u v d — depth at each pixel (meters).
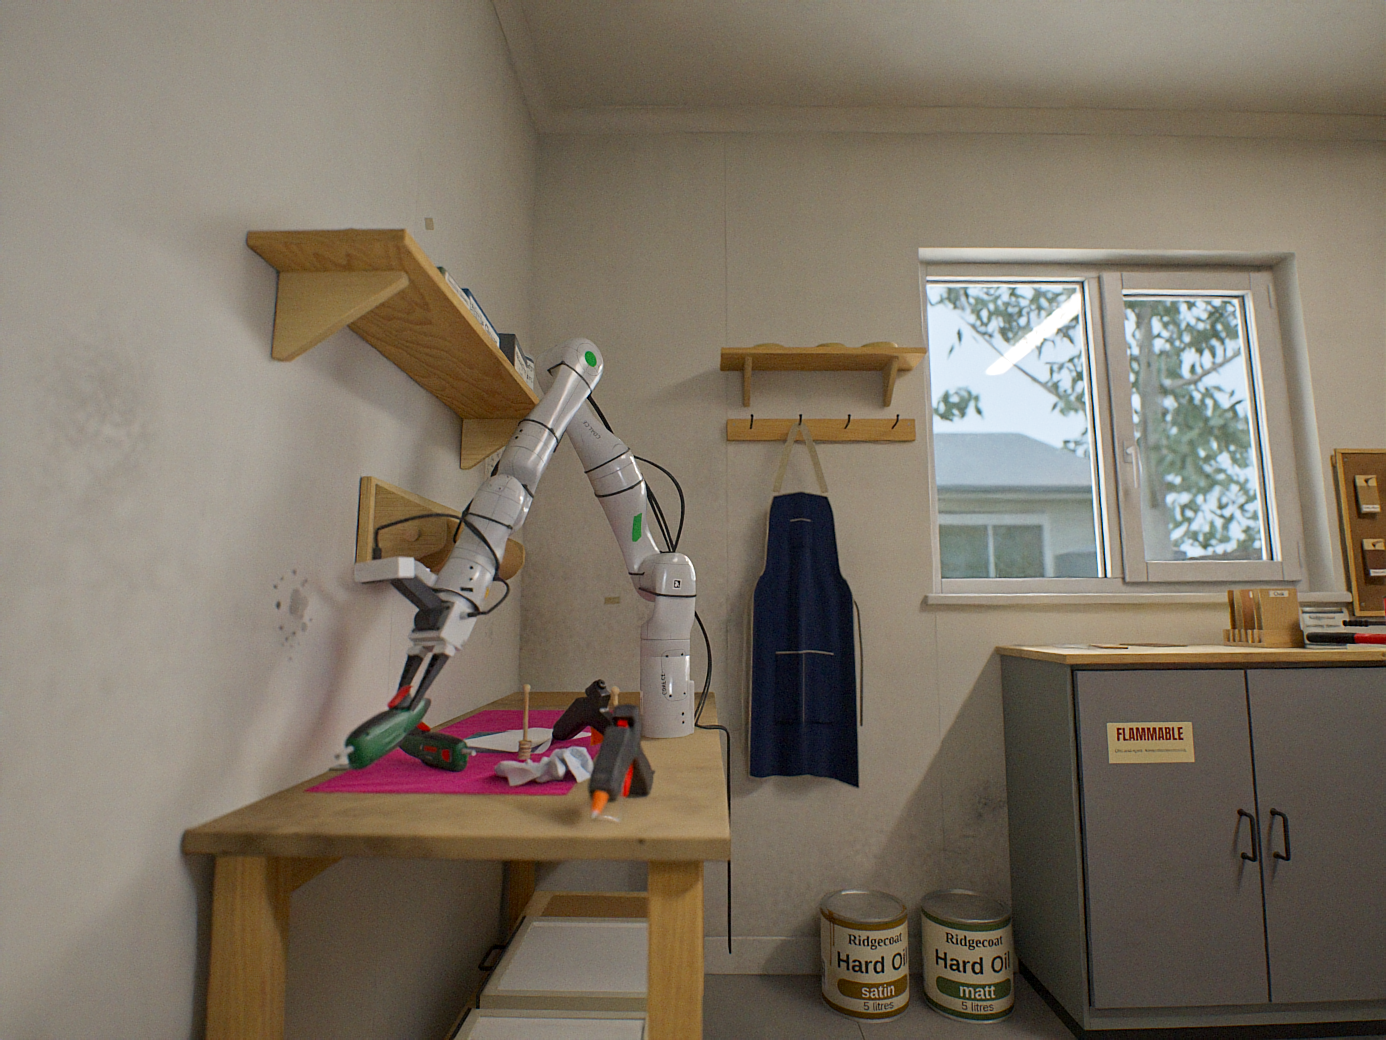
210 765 0.791
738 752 2.100
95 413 0.640
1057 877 1.765
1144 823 1.669
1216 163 2.344
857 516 2.192
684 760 1.121
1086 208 2.324
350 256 0.882
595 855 0.737
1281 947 1.629
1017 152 2.352
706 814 0.821
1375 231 2.310
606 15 1.958
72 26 0.606
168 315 0.729
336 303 0.914
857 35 2.027
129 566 0.679
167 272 0.727
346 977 1.087
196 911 0.763
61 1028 0.592
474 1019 1.294
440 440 1.503
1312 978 1.619
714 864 2.058
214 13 0.790
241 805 0.844
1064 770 1.738
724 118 2.351
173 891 0.730
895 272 2.297
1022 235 2.312
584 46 2.069
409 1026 1.318
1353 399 2.233
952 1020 1.766
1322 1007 1.626
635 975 1.482
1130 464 2.283
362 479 1.148
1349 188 2.331
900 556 2.175
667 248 2.312
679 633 1.352
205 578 0.787
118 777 0.662
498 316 1.927
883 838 2.065
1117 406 2.309
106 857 0.646
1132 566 2.239
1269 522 2.290
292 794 0.897
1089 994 1.732
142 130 0.690
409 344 1.177
